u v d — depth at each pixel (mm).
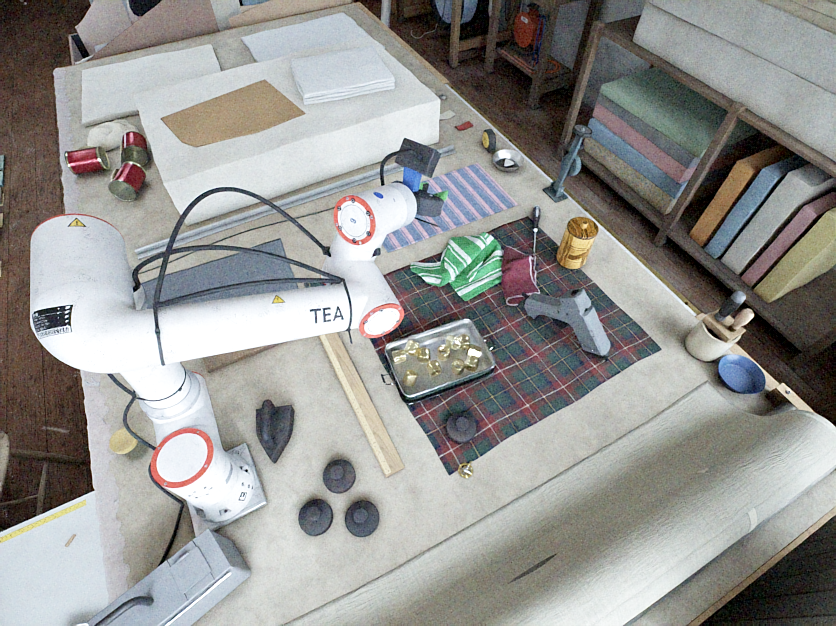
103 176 1688
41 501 1670
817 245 1967
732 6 1874
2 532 1066
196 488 842
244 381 1191
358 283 724
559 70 3513
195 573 813
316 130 1539
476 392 1171
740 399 1160
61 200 2947
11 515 1819
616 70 3229
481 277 1387
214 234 1506
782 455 907
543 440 1099
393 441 1098
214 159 1444
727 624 1167
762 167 2125
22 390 2147
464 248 1400
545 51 3183
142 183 1629
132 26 2214
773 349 2279
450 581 924
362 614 892
